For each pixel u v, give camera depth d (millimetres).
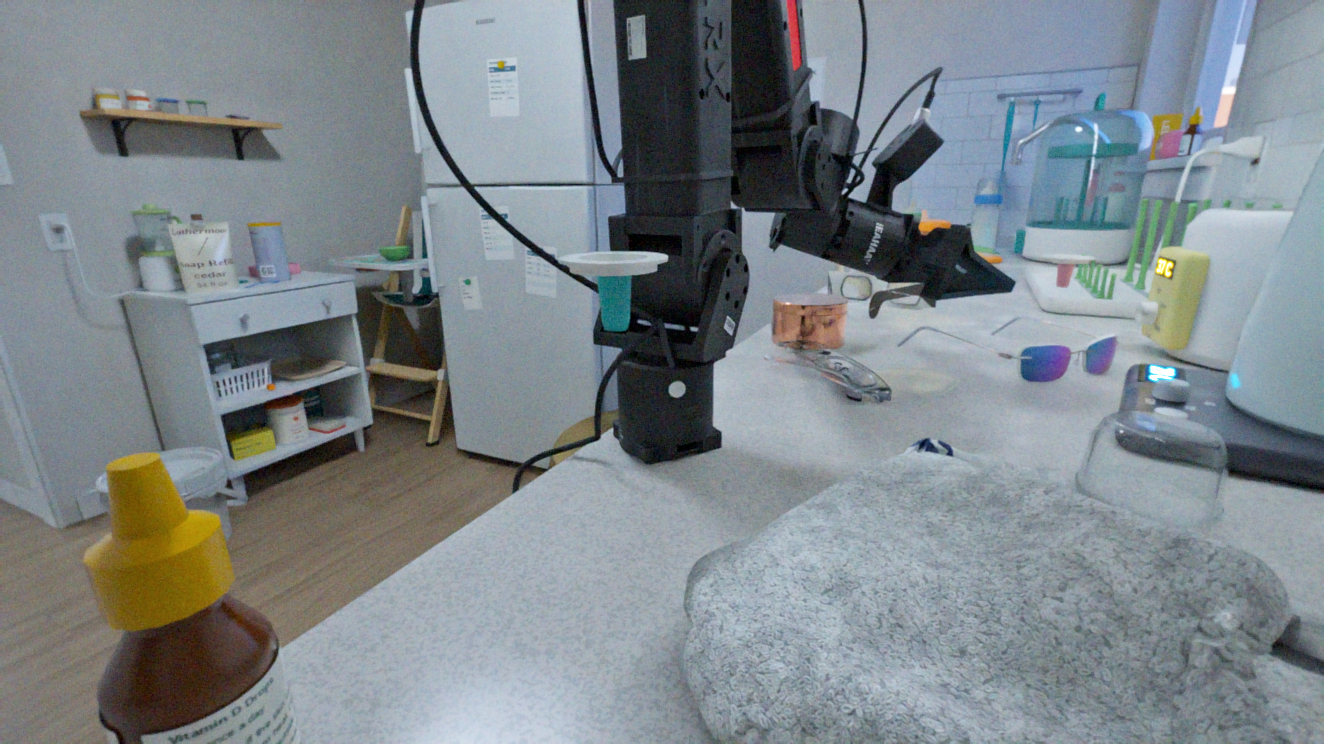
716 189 349
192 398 2046
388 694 198
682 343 347
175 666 133
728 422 425
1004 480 230
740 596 184
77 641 1509
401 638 223
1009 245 1970
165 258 2020
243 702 141
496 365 2286
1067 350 503
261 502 2176
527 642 220
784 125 425
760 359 579
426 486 2282
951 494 238
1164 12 1678
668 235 362
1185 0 1653
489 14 1900
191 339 1948
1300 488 326
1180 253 539
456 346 2352
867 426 416
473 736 183
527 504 317
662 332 349
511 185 2118
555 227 2004
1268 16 979
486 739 182
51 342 1945
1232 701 130
